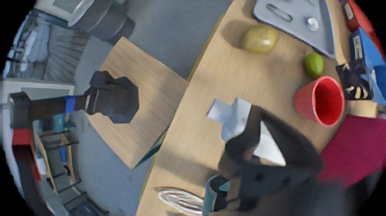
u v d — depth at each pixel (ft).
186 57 3.849
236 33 0.913
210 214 0.293
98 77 1.438
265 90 0.902
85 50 4.808
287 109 0.874
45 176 3.323
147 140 1.523
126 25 3.694
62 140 4.714
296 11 0.755
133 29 4.142
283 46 0.845
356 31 0.405
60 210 3.054
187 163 1.039
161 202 1.121
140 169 4.372
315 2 0.658
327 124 0.544
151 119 1.497
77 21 1.987
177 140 1.043
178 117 1.032
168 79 1.436
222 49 0.943
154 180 1.112
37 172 0.193
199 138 1.010
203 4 3.635
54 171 4.218
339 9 0.543
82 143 5.066
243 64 0.922
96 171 4.989
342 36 0.640
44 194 2.745
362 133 0.410
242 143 0.171
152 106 1.486
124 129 1.583
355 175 0.289
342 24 0.598
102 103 1.221
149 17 4.032
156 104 1.476
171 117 1.450
